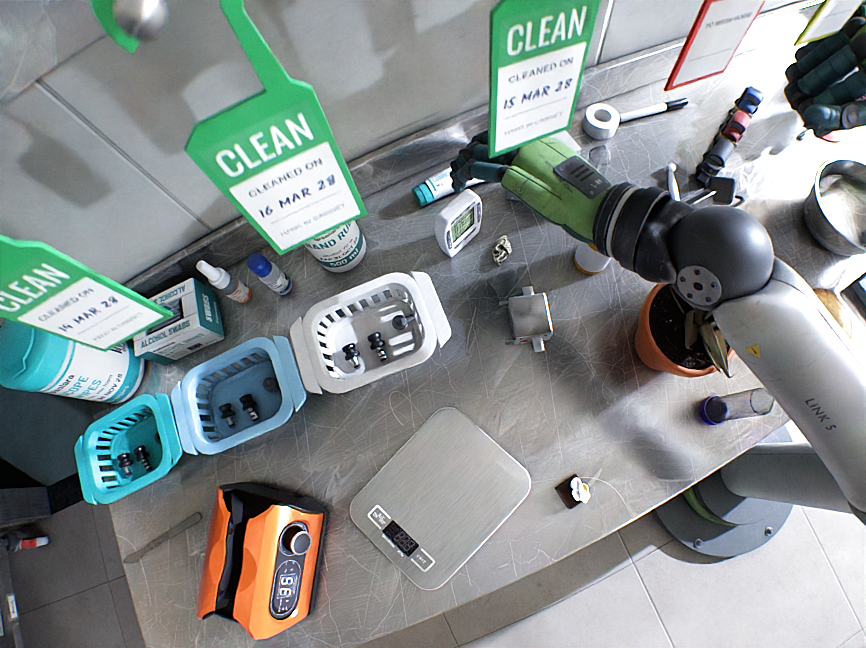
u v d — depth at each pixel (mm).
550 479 448
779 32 578
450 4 371
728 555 1042
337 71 394
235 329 548
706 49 178
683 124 564
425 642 1117
